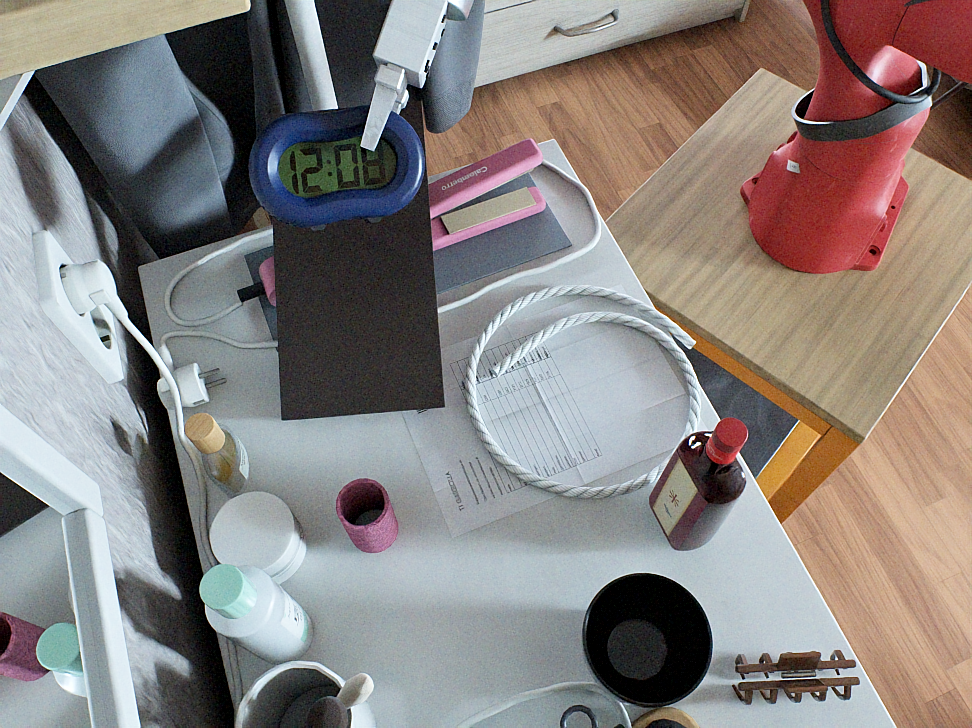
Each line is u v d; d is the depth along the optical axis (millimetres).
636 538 646
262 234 795
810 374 872
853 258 922
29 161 619
